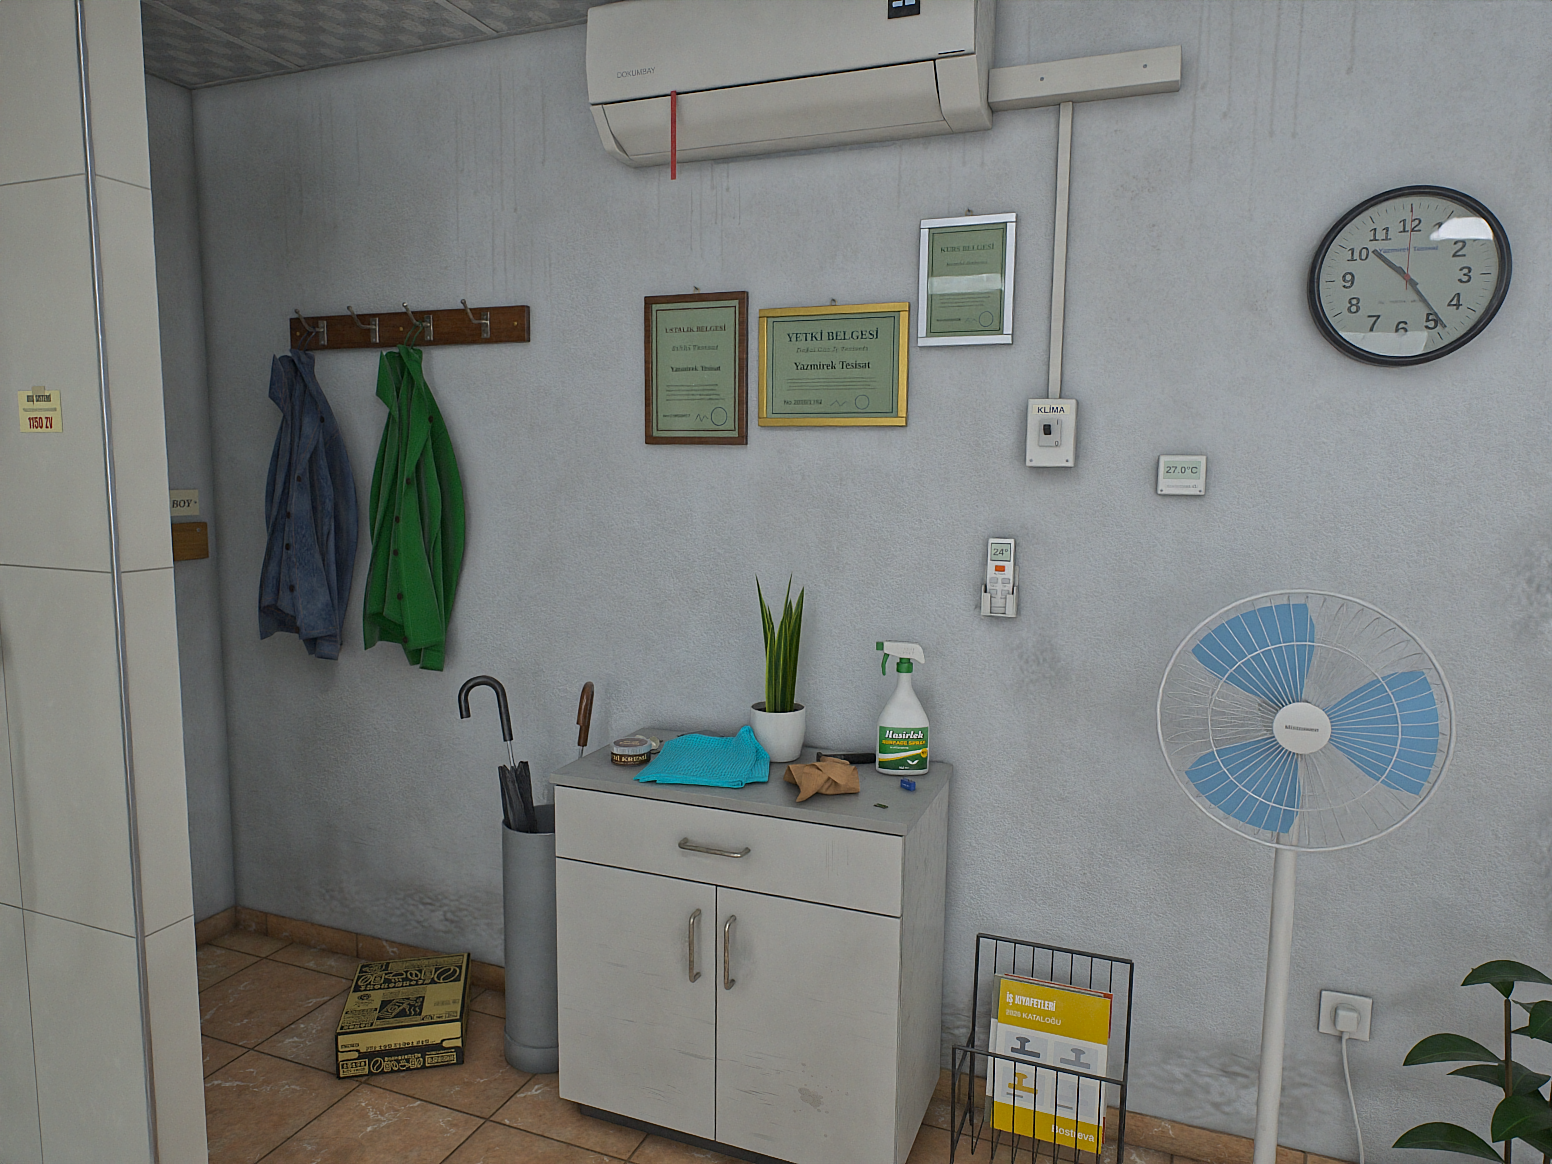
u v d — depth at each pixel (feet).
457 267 8.091
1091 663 6.609
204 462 9.230
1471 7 5.513
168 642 5.469
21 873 5.721
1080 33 6.241
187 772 9.234
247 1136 6.794
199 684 9.301
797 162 6.981
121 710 5.252
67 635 5.366
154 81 8.600
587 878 6.637
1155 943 6.645
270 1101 7.164
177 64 8.350
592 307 7.683
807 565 7.262
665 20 6.556
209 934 9.501
